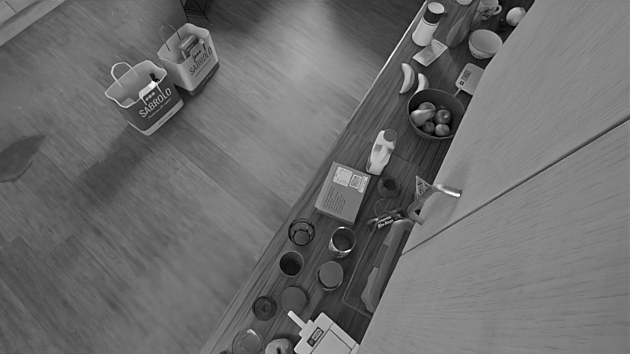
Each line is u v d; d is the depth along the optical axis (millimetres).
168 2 2744
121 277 1824
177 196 2042
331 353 721
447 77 1405
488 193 292
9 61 2385
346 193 1110
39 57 2418
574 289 137
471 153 429
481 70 1408
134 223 1954
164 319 1751
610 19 240
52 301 1752
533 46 413
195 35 2275
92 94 2314
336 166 1151
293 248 1055
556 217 176
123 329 1719
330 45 2662
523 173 244
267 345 913
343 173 1141
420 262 389
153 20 2647
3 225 1899
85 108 2262
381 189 1136
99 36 2540
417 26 1524
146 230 1942
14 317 1709
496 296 191
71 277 1807
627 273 117
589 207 155
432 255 357
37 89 2301
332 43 2673
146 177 2081
